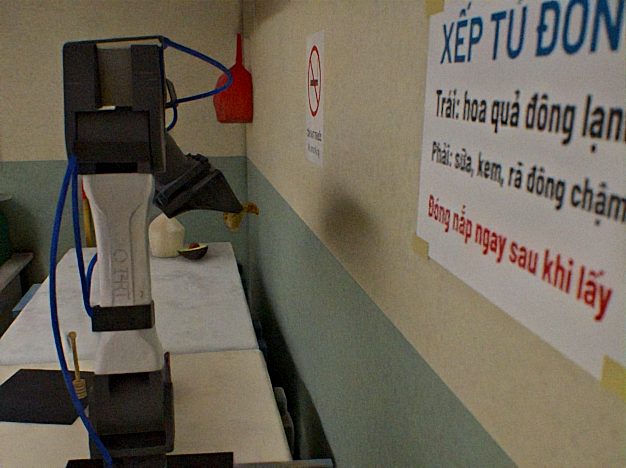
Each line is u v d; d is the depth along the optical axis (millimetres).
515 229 387
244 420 912
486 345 437
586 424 327
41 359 1189
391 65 612
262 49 1669
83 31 2136
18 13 2091
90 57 592
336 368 939
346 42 781
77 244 584
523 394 390
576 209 324
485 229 427
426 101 522
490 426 438
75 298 1522
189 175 878
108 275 599
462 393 482
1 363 1180
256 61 1832
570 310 334
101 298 602
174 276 1696
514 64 378
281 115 1378
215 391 1001
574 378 335
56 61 2151
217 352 1151
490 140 414
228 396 984
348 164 802
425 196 536
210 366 1092
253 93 1967
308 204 1103
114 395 605
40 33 2118
